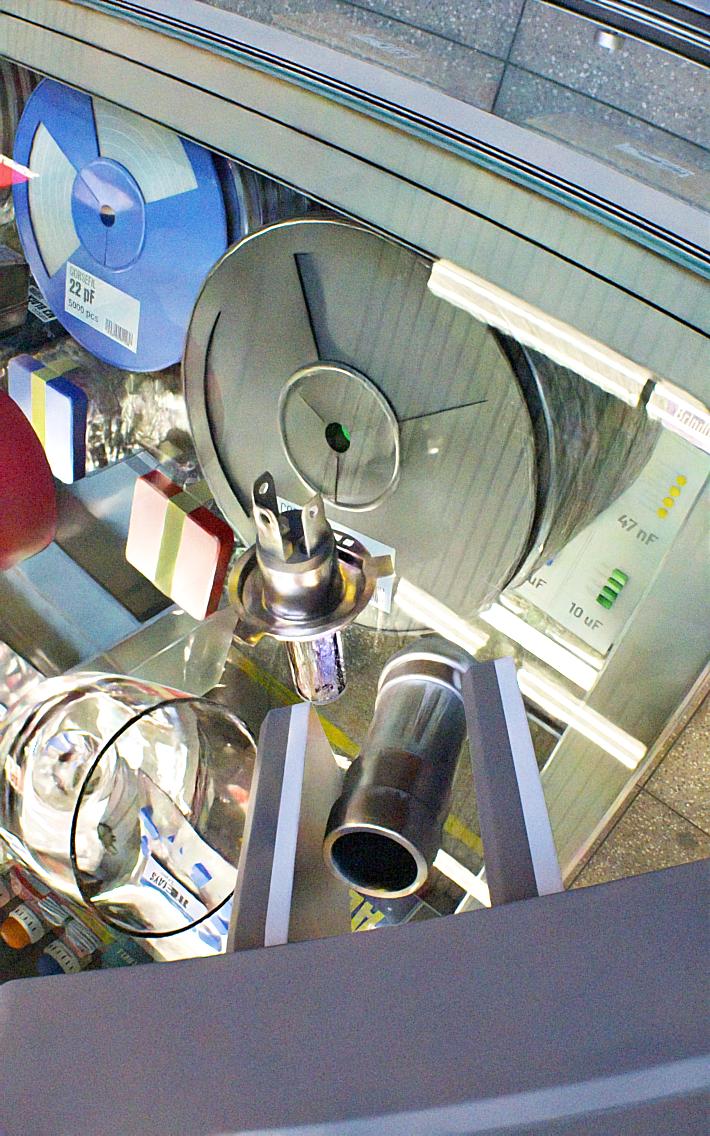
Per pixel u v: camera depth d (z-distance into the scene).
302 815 0.139
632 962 0.088
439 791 0.148
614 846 1.604
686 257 0.202
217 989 0.099
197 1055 0.093
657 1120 0.077
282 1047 0.091
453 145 0.223
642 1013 0.084
